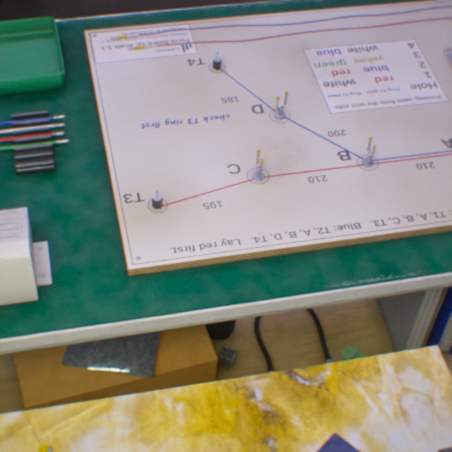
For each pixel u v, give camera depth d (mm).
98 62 1807
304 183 1620
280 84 1792
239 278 1496
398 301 2152
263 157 1657
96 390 1882
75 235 1537
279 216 1565
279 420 1353
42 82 1750
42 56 1833
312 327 2255
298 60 1844
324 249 1546
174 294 1468
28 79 1736
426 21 1957
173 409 1355
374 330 2258
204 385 1385
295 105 1754
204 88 1772
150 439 1321
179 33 1881
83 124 1714
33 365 1910
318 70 1827
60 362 1919
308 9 1991
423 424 1360
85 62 1833
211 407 1361
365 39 1903
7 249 1357
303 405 1371
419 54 1880
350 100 1773
